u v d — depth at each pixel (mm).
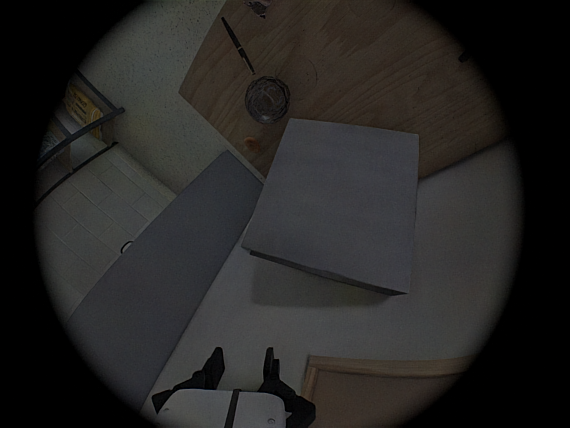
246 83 501
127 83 1482
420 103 405
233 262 1154
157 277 987
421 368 246
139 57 1305
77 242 1518
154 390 773
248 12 395
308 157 442
